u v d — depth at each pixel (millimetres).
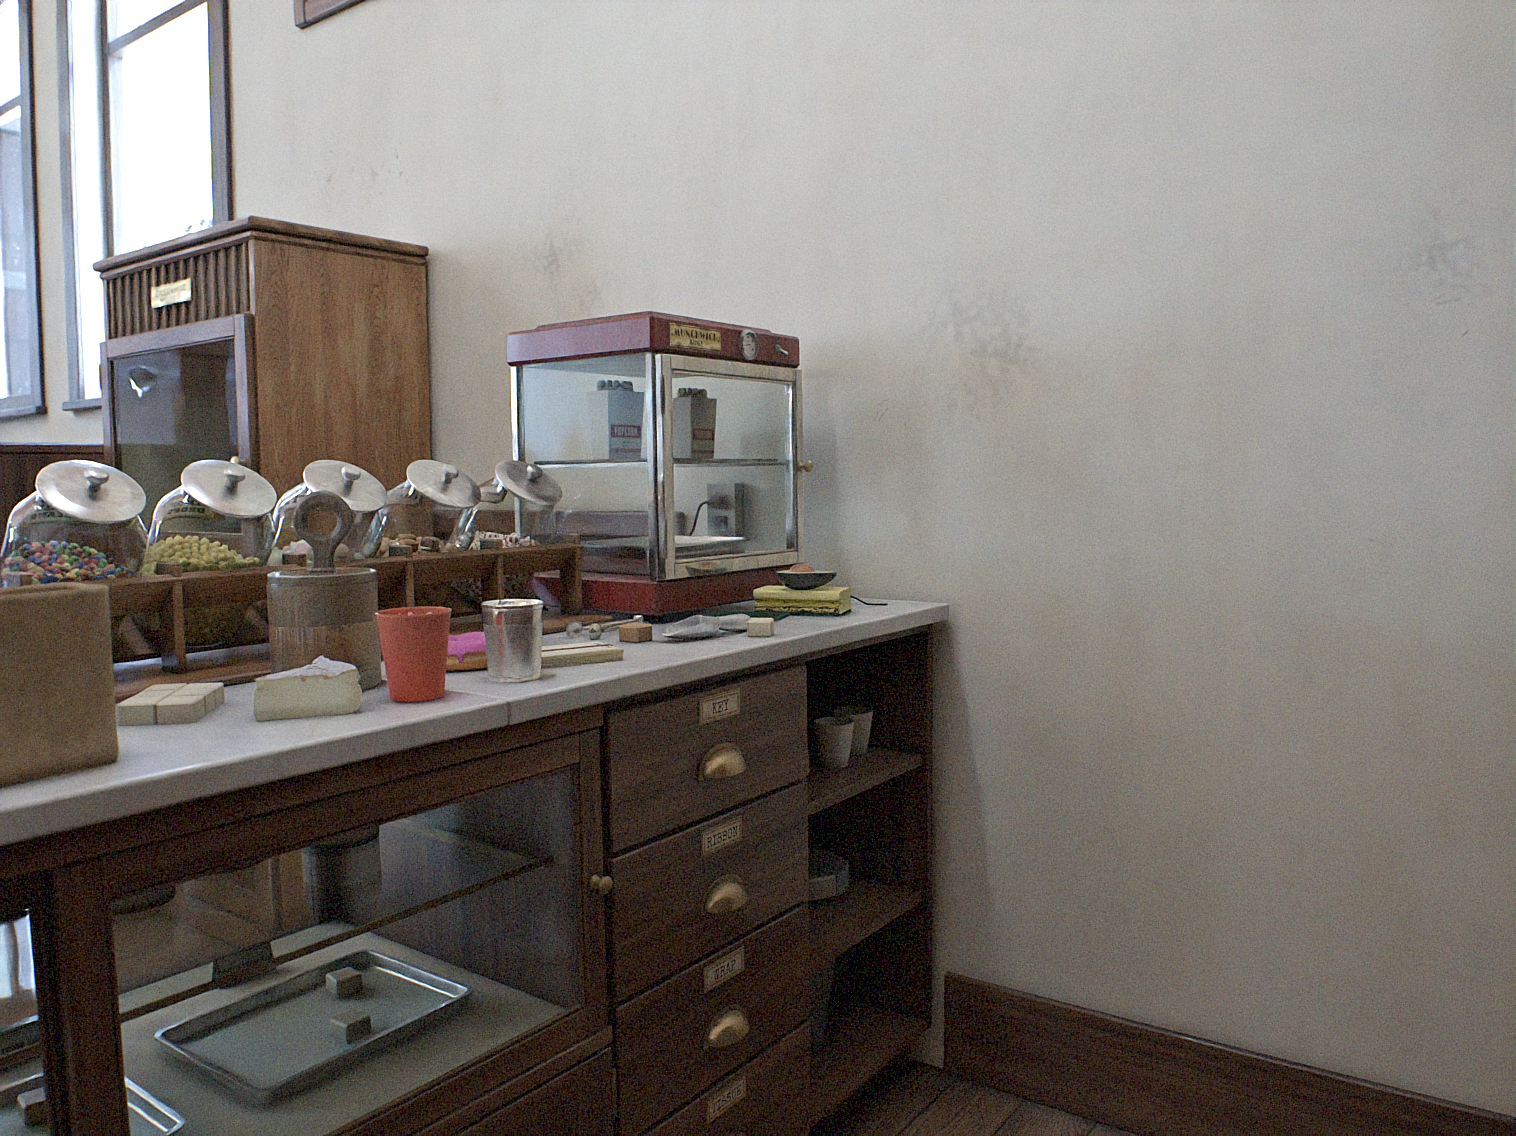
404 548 1569
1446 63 1541
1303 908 1734
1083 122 1856
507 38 2652
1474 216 1536
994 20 1934
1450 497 1579
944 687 2083
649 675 1391
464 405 2829
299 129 3182
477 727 1176
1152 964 1883
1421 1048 1644
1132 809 1887
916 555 2099
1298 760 1725
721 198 2310
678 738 1460
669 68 2367
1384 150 1596
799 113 2184
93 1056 886
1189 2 1741
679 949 1476
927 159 2029
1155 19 1774
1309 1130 1729
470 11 2723
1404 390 1605
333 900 1721
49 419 4314
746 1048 1605
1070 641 1933
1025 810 2003
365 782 1084
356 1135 1089
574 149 2546
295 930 1685
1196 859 1828
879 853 2144
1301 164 1664
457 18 2753
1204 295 1762
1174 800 1844
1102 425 1874
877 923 1964
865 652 2132
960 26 1972
